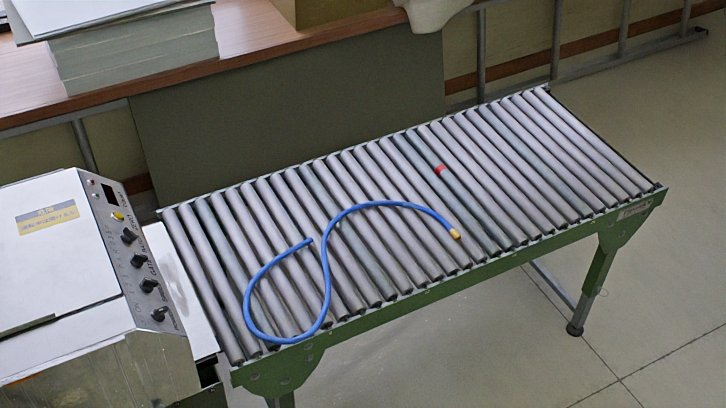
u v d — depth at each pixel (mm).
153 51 1788
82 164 2206
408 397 1874
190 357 1202
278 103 2274
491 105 1869
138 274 1206
